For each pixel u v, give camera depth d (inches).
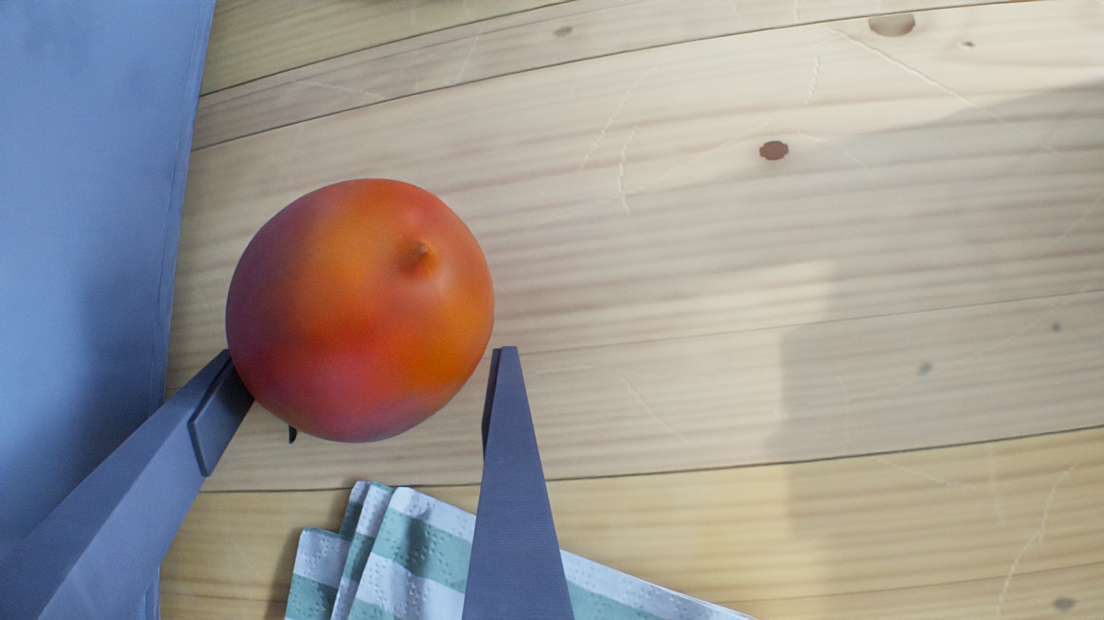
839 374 7.02
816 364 7.10
